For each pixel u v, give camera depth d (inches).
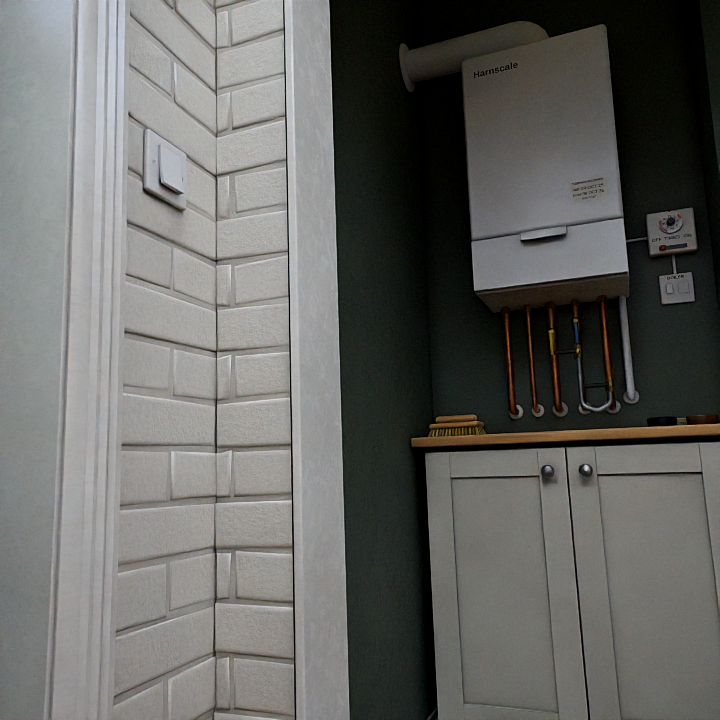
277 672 36.53
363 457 61.65
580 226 70.59
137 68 36.46
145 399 34.48
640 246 79.03
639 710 64.14
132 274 34.46
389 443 68.68
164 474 35.45
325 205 43.97
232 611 37.95
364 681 57.28
